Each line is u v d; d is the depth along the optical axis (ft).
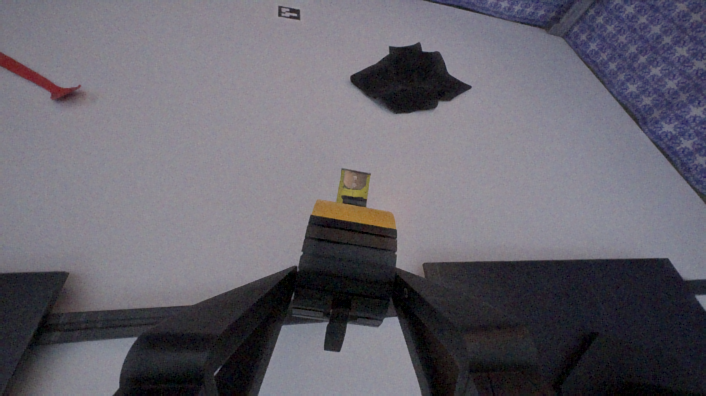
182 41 1.281
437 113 1.458
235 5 1.544
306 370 0.720
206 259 0.806
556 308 0.901
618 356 0.830
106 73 1.079
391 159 1.199
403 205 1.081
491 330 0.223
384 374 0.758
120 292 0.715
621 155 1.672
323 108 1.269
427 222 1.065
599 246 1.217
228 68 1.259
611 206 1.387
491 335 0.219
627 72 2.034
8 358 0.547
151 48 1.209
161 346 0.200
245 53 1.344
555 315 0.886
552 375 0.782
